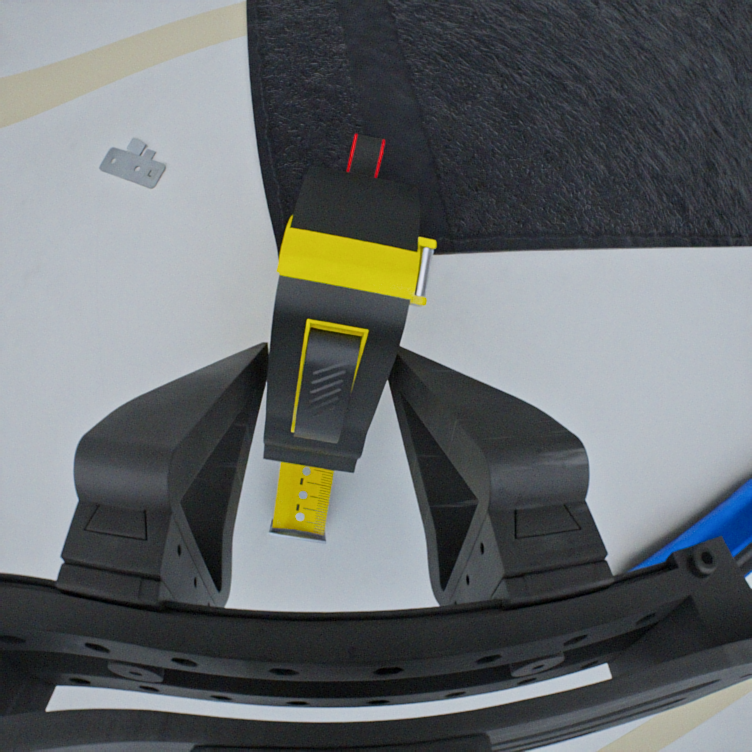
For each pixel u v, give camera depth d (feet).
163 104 0.562
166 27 0.561
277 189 0.573
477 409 0.306
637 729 0.658
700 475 0.681
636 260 0.667
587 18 0.668
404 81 0.604
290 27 0.580
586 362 0.646
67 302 0.536
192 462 0.257
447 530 0.343
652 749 0.663
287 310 0.347
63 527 0.522
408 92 0.604
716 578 0.205
